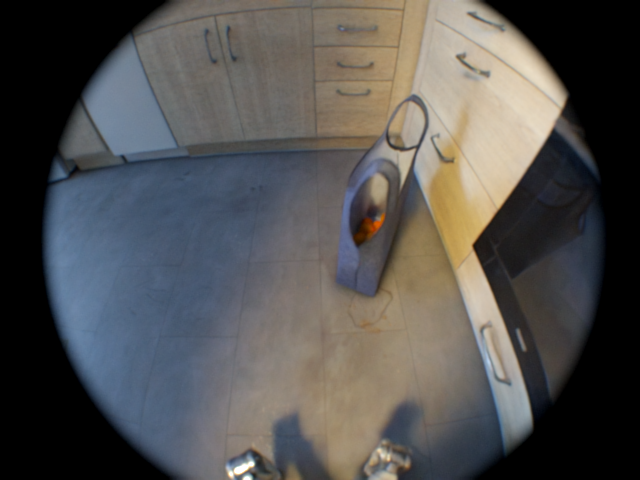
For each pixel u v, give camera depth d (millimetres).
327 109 1230
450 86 805
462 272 814
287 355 807
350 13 894
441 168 929
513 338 541
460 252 824
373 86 1143
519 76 489
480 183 695
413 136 1186
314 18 906
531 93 464
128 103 1109
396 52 1019
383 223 608
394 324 864
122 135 1246
